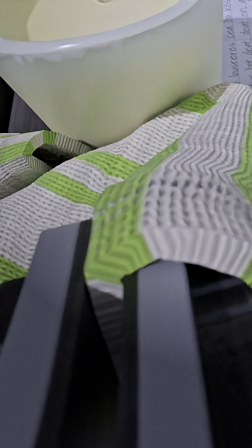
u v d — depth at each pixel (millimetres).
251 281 51
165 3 142
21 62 108
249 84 216
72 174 135
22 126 200
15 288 56
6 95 217
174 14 109
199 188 59
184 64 131
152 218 51
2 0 135
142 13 142
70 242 57
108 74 114
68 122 142
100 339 53
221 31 154
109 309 52
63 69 109
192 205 54
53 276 51
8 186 145
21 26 133
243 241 50
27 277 52
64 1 144
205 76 153
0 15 132
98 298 51
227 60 221
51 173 140
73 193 133
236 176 75
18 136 143
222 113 104
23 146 137
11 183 144
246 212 59
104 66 110
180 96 146
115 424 53
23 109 203
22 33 131
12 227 130
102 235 52
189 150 83
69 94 121
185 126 140
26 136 141
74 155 158
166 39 113
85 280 51
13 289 56
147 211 52
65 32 137
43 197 134
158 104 140
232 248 50
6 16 133
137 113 139
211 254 50
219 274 54
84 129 146
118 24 140
